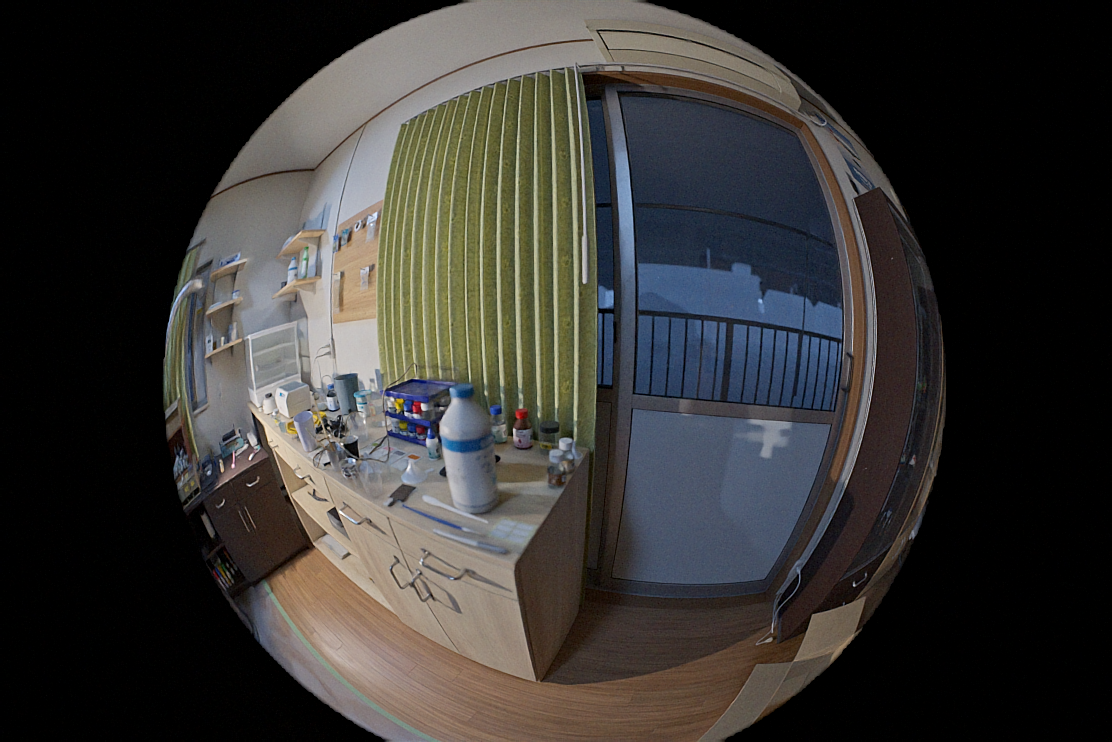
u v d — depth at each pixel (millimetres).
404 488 610
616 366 960
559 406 847
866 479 450
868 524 332
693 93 542
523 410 818
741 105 476
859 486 488
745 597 909
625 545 1081
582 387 817
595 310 785
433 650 745
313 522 1124
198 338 496
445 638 692
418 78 641
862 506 422
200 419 534
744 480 869
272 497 893
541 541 543
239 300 816
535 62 597
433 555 510
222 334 788
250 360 935
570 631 932
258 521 729
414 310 943
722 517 923
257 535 679
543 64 596
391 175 874
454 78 701
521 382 869
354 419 902
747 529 896
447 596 553
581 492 799
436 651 744
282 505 955
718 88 432
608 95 664
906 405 245
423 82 707
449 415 523
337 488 607
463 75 687
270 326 1278
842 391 656
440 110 728
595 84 648
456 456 520
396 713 242
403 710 292
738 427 844
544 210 751
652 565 1066
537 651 586
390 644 697
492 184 778
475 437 518
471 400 534
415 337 965
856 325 552
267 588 519
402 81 606
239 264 720
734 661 544
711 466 902
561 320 797
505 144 708
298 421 705
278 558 784
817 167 436
